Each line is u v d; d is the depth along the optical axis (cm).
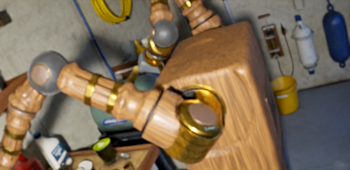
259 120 65.6
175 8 273.2
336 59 229.1
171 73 72.7
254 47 77.3
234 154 71.7
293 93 247.2
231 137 70.8
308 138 217.9
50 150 128.7
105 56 203.0
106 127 154.6
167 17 80.9
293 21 246.9
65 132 159.9
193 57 76.3
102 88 59.3
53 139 132.1
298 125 236.5
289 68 270.2
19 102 60.4
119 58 216.2
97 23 201.8
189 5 96.3
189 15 98.2
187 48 84.7
